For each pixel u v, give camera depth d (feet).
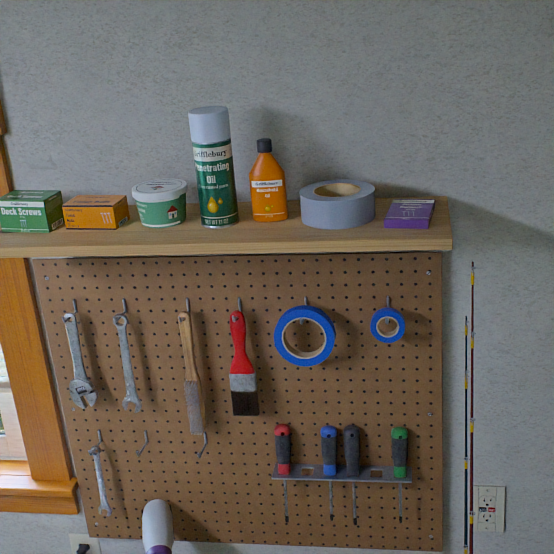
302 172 4.826
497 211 4.746
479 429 5.321
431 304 4.946
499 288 4.926
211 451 5.603
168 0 4.555
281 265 4.990
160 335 5.306
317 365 5.223
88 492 5.901
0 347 5.694
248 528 5.815
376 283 4.945
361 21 4.449
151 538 5.363
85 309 5.313
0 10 4.714
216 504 5.774
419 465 5.402
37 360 5.546
